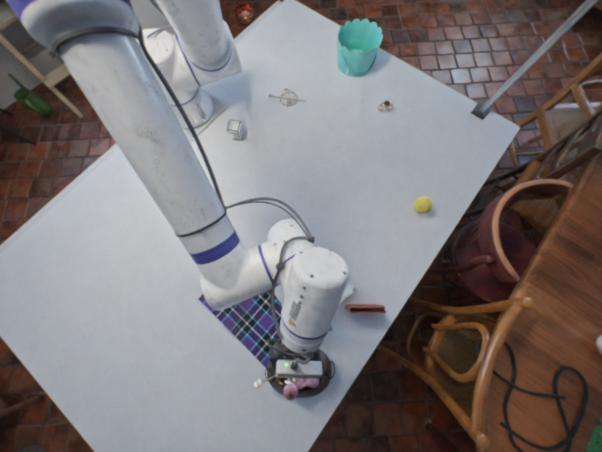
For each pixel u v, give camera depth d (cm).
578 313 75.1
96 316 80.7
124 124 31.9
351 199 90.5
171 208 37.5
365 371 139.3
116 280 83.7
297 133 98.6
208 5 45.8
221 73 81.5
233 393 74.1
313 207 89.9
